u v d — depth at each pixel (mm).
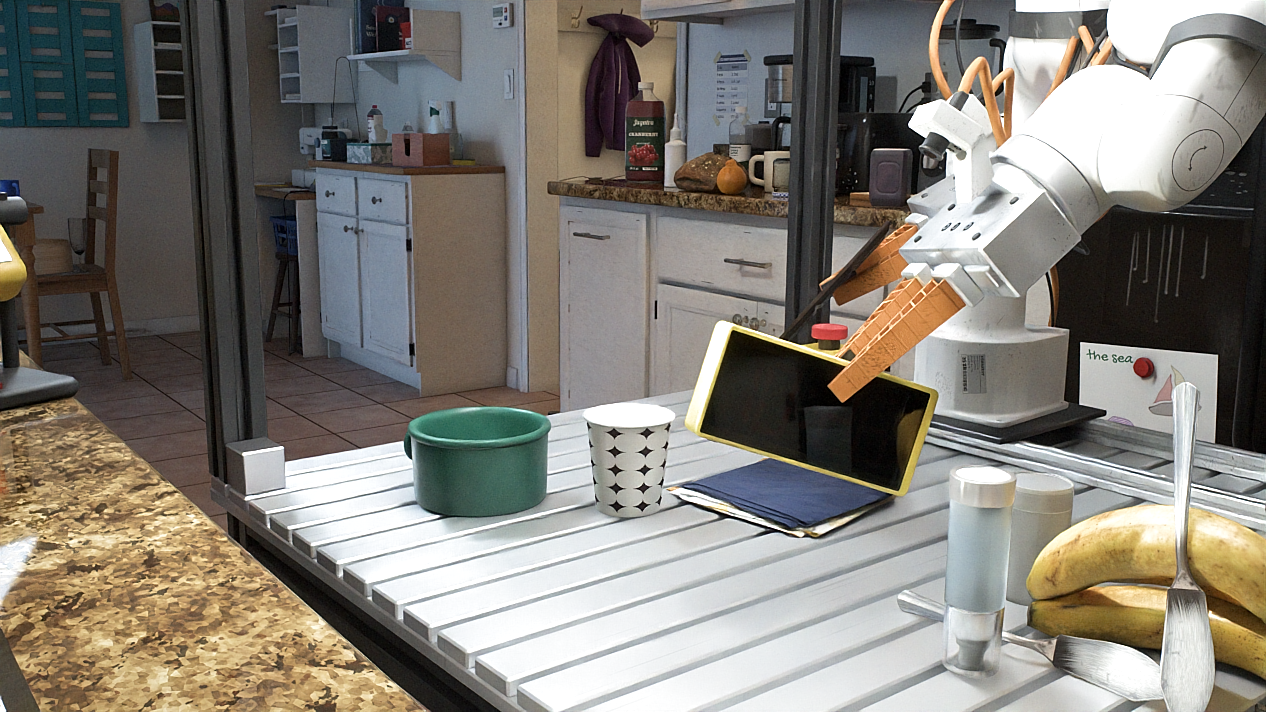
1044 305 2093
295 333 5600
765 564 834
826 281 996
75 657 377
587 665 668
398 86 5462
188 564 456
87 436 638
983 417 1108
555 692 636
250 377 990
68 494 540
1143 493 966
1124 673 637
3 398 687
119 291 5878
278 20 5807
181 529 495
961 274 728
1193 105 689
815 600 761
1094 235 1790
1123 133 709
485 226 4749
